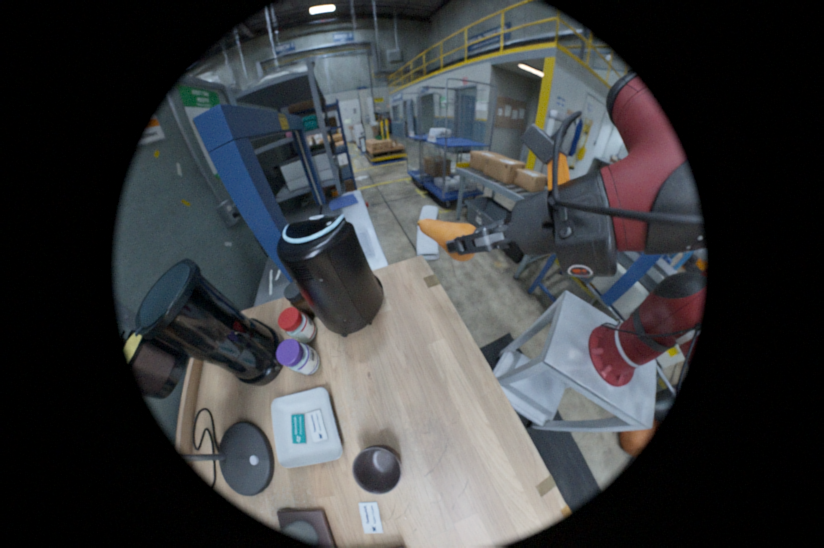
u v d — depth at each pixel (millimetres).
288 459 186
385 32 6093
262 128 333
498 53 2095
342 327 341
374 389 304
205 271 449
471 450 212
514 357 886
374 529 116
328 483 172
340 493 161
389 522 127
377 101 9465
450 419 257
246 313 432
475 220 2078
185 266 180
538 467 164
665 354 358
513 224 180
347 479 181
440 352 352
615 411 238
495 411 255
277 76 626
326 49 5960
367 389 304
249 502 107
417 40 6882
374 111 9904
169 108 211
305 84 821
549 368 373
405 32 6327
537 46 1416
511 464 181
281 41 4580
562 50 1226
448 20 4882
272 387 292
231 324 224
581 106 2003
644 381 237
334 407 276
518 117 3448
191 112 321
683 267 1246
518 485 150
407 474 191
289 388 296
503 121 3461
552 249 157
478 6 3212
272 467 170
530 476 156
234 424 206
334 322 326
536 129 129
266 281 686
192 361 268
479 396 280
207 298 186
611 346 301
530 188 1305
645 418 170
